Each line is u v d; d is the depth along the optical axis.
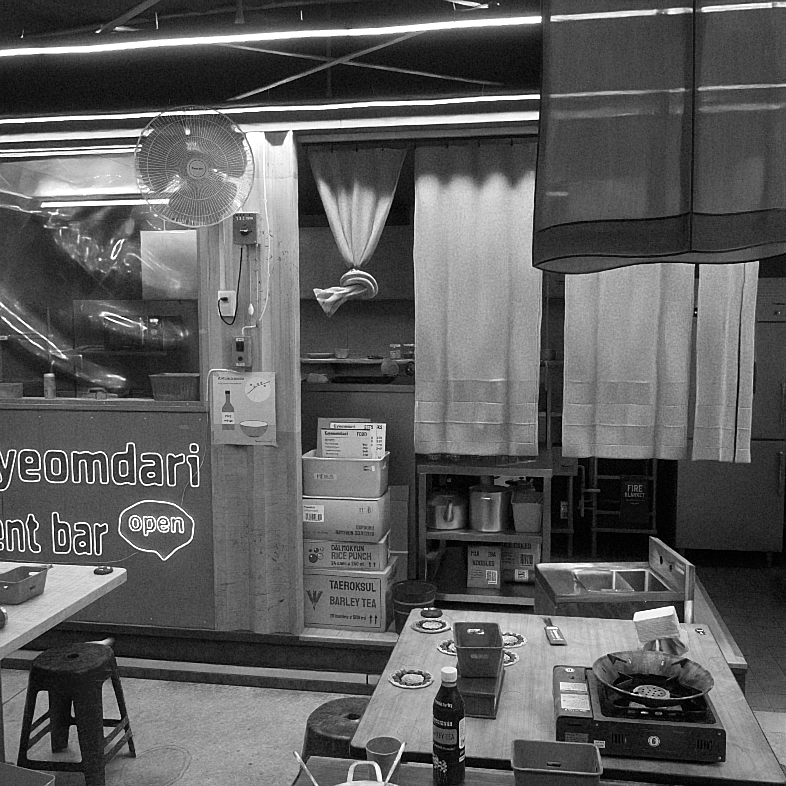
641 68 0.537
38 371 6.897
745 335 3.630
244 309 3.928
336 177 3.929
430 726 2.052
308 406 4.528
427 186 3.822
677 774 1.836
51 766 3.113
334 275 6.062
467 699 2.098
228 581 4.032
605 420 3.807
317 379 4.597
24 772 2.843
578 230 0.589
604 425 3.811
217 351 3.935
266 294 3.886
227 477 3.990
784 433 5.741
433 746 1.836
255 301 3.882
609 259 0.691
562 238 0.603
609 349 3.762
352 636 3.980
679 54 0.521
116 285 7.272
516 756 1.844
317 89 3.753
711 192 0.532
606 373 3.778
